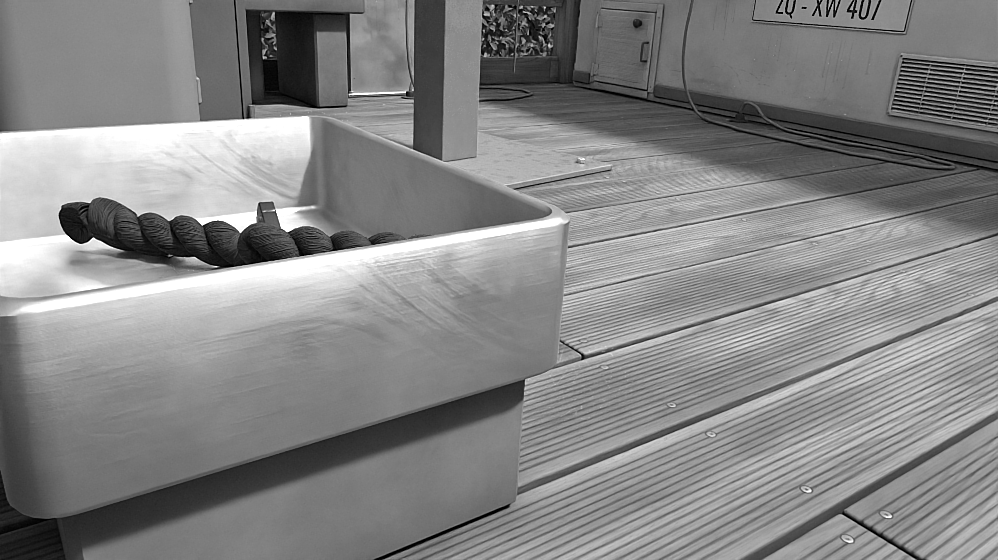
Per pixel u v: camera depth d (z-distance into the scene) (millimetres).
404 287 420
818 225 1336
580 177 1590
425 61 1563
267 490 436
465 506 536
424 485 506
